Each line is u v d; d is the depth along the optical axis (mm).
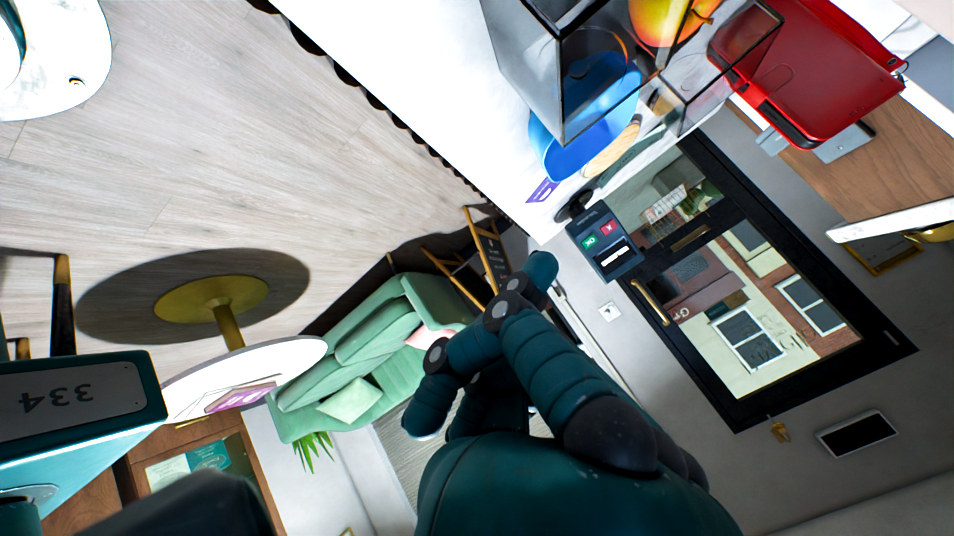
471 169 278
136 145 709
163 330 1284
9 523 211
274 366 1252
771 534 1711
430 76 175
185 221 932
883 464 1563
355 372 2105
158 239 932
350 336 1801
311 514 2377
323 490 2547
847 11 327
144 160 742
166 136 726
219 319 1255
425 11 145
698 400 1855
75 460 231
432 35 156
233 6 609
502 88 215
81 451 224
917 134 343
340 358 1815
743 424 1773
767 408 1753
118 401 242
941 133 325
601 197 633
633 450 54
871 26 318
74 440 214
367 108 957
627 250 506
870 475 1579
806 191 1702
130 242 891
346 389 2223
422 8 143
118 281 975
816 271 1683
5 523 209
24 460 195
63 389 222
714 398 1826
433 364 109
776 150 460
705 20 176
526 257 2262
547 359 75
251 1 135
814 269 1686
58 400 217
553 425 65
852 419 1594
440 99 193
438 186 1529
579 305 2118
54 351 719
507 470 60
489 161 284
